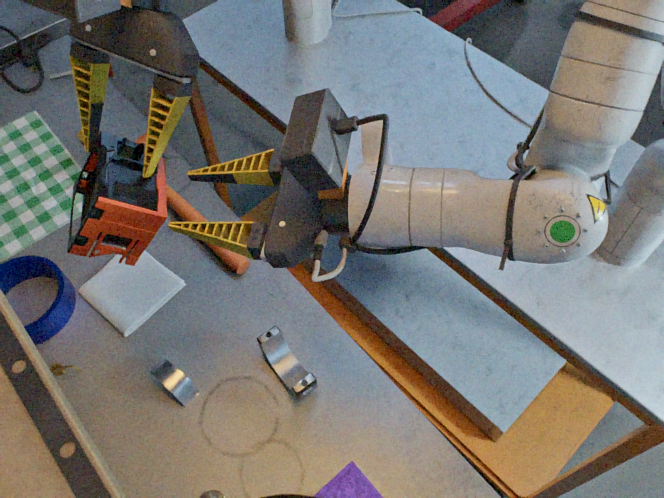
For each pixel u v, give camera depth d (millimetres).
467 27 2580
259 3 1271
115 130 1056
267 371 806
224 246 540
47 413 325
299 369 789
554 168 478
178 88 516
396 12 1245
